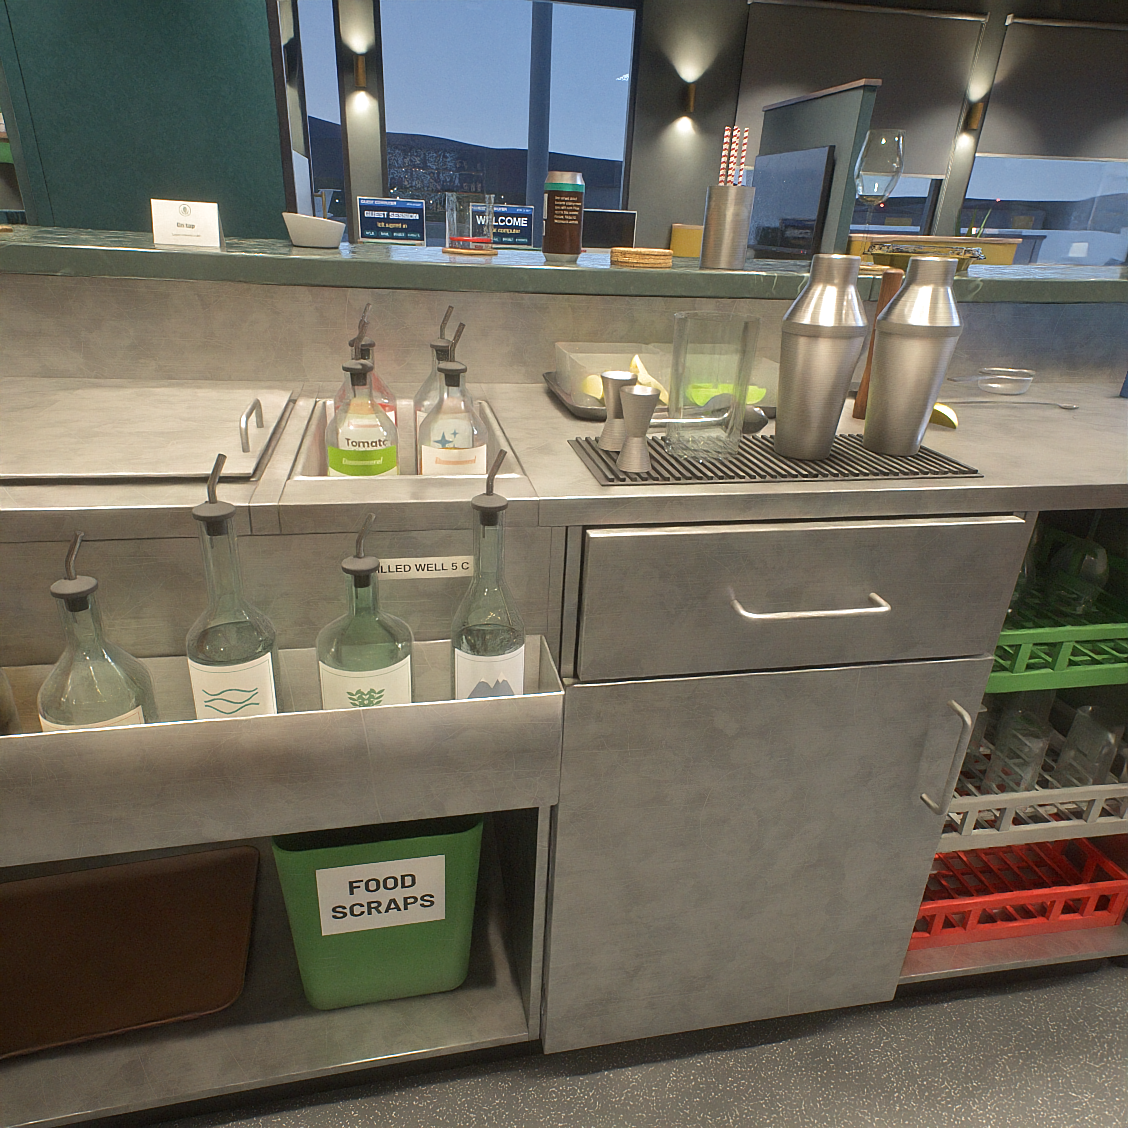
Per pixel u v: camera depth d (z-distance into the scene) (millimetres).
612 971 1018
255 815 705
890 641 886
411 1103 1111
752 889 1007
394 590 768
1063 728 1388
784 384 871
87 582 645
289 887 972
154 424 891
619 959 1012
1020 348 1408
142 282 1102
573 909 960
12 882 1241
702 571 802
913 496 838
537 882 961
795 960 1079
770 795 947
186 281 1080
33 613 710
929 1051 1218
